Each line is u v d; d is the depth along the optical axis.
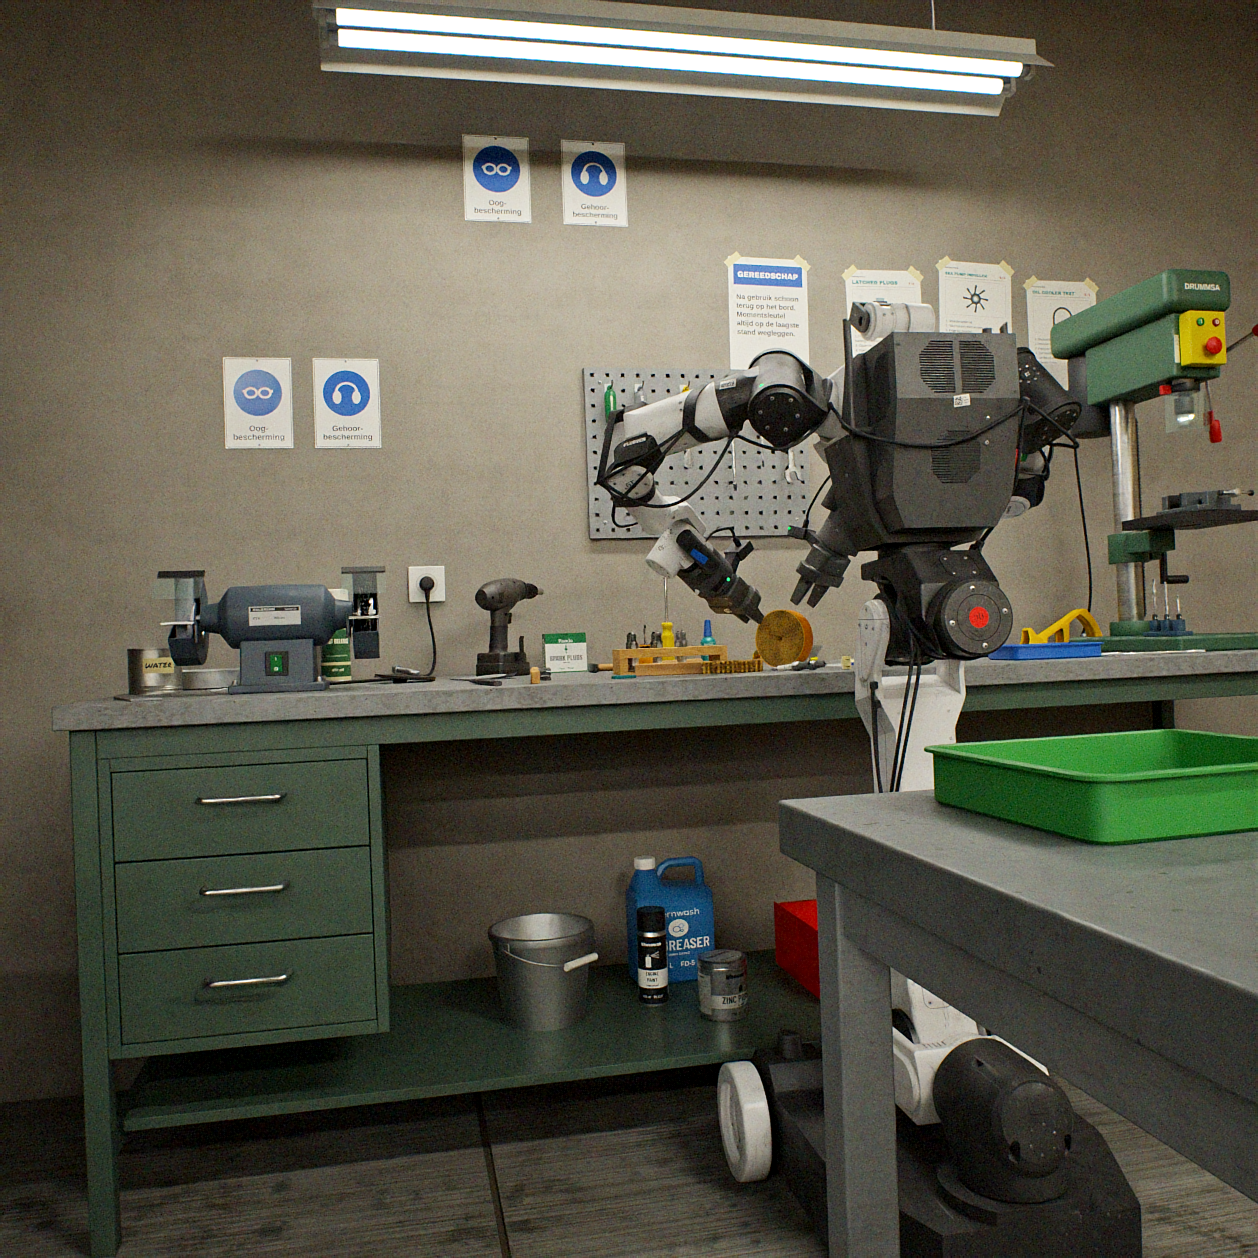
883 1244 0.769
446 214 2.630
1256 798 0.626
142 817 1.788
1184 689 2.192
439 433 2.617
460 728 1.896
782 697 2.017
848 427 1.684
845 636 2.819
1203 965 0.391
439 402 2.618
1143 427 3.011
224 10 2.533
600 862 2.677
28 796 2.416
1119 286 3.004
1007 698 2.111
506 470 2.648
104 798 1.776
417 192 2.617
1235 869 0.536
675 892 2.483
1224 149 3.084
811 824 0.754
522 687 1.896
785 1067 1.933
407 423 2.602
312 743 1.845
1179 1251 1.663
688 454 2.693
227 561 2.513
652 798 2.707
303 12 2.570
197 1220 1.870
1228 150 3.086
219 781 1.814
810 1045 2.016
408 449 2.601
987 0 2.939
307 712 1.821
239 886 1.817
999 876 0.544
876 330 1.806
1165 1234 1.712
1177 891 0.498
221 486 2.513
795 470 2.745
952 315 2.897
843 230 2.839
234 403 2.520
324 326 2.567
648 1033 2.172
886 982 0.773
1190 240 3.054
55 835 2.426
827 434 1.779
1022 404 1.637
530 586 2.515
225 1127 2.239
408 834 2.585
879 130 2.866
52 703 2.430
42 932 2.417
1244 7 3.109
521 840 2.639
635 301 2.722
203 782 1.808
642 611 2.710
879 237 2.860
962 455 1.746
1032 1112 1.469
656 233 2.736
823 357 2.821
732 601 2.130
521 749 2.643
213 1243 1.795
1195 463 3.043
